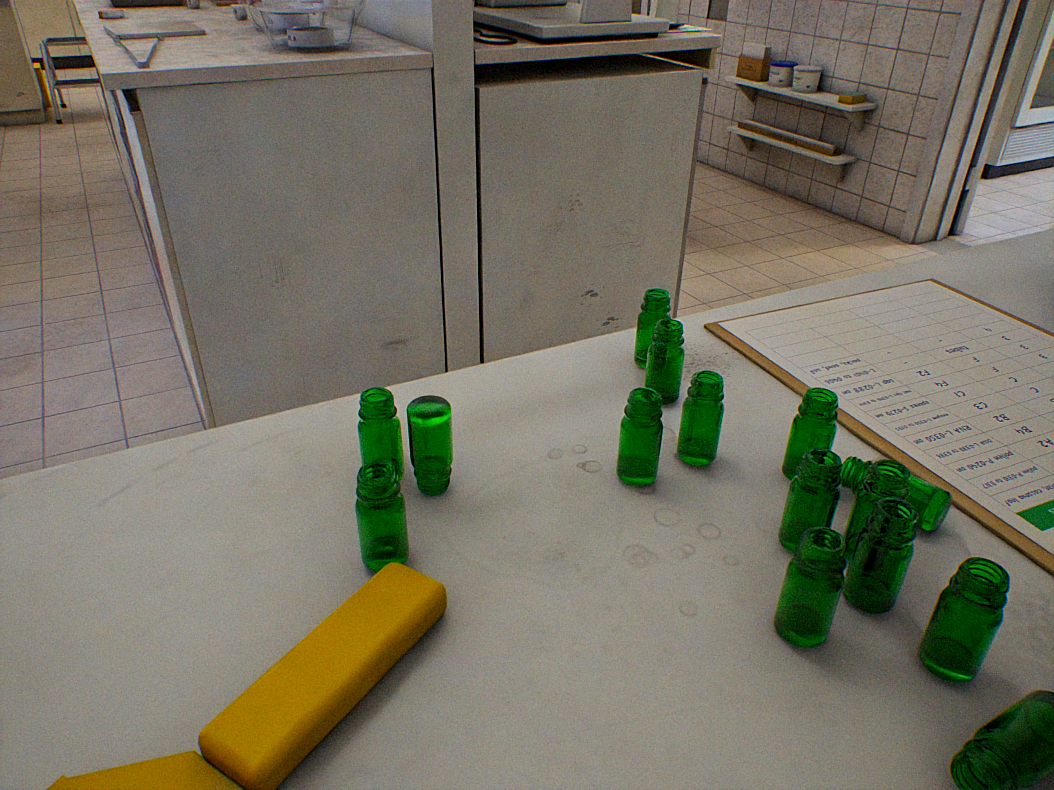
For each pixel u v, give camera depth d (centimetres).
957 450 43.7
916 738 28.7
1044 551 36.9
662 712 29.5
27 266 297.5
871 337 55.5
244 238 169.5
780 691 30.4
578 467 42.5
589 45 185.5
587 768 27.6
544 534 38.0
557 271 212.4
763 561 36.5
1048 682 30.9
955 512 39.8
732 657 31.8
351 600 31.8
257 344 182.4
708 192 389.0
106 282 285.5
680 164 214.7
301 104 161.9
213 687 30.2
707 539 37.8
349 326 191.3
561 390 49.5
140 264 300.8
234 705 27.5
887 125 327.6
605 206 209.6
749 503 40.2
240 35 189.3
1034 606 34.4
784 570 36.1
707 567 36.2
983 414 47.0
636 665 31.4
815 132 361.3
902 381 50.2
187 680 30.5
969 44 289.1
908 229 328.7
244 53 165.4
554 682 30.6
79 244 317.6
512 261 204.1
